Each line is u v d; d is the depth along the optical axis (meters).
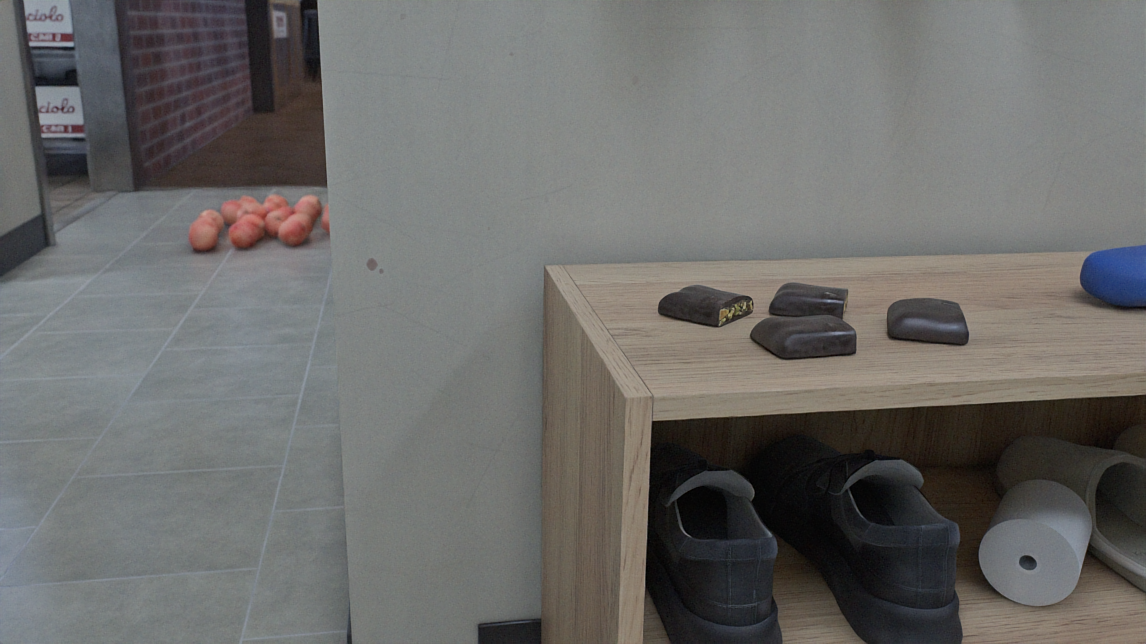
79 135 3.956
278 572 1.237
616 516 0.595
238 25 6.701
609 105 0.849
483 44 0.818
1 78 2.666
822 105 0.882
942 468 0.964
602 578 0.645
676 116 0.862
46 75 4.649
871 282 0.821
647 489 0.579
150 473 1.500
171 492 1.441
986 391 0.600
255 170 4.514
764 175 0.891
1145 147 0.949
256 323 2.247
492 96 0.830
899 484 0.761
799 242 0.915
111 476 1.488
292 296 2.471
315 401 1.794
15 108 2.757
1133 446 0.920
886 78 0.885
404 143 0.829
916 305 0.691
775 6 0.850
